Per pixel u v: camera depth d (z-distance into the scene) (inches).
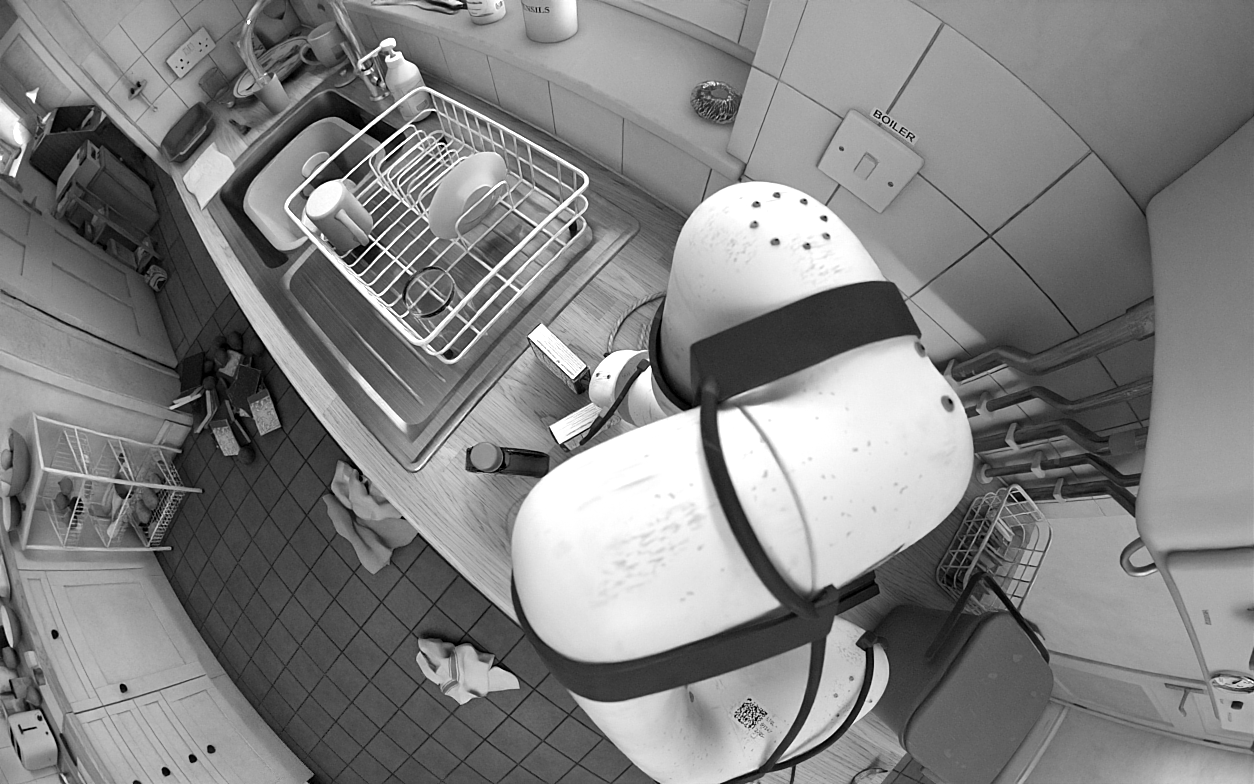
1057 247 10.41
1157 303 5.30
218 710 36.18
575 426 19.57
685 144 19.83
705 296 6.27
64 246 33.79
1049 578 25.03
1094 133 6.77
